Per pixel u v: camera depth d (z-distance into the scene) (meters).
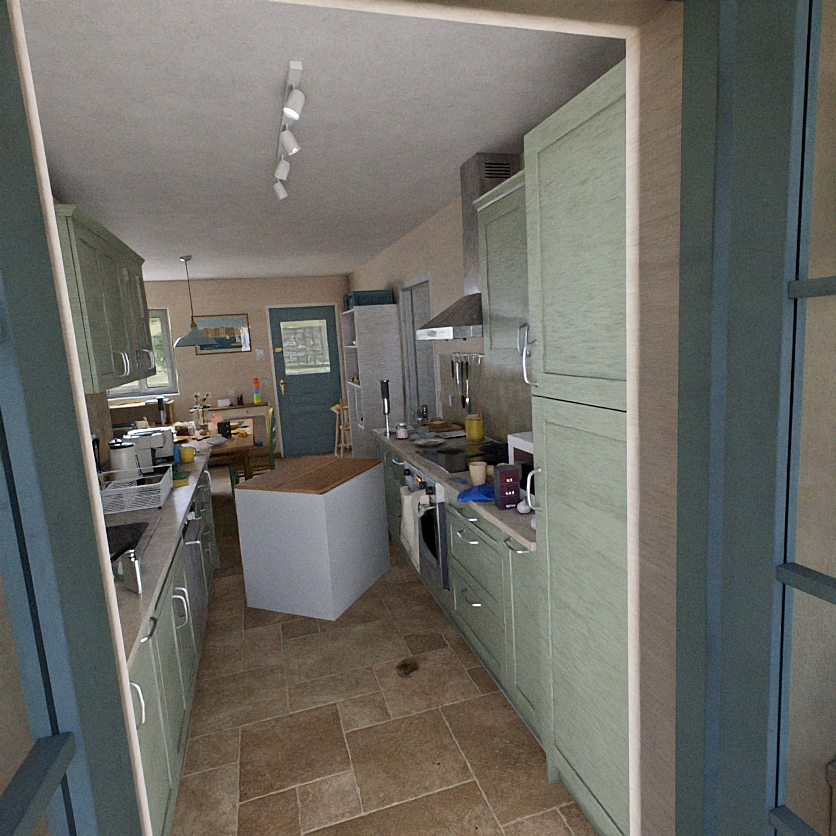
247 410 7.299
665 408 1.007
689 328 0.887
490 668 2.583
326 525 3.097
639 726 1.186
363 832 1.820
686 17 0.832
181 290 7.175
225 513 5.373
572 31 0.970
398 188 3.357
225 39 1.618
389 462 3.925
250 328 7.485
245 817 1.907
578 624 1.626
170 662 1.984
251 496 3.263
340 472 3.459
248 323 7.451
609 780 1.556
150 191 3.102
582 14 0.919
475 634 2.563
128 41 1.600
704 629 0.926
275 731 2.315
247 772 2.105
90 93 1.903
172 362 7.360
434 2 0.859
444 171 3.065
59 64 1.704
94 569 0.672
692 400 0.897
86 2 1.414
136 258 3.451
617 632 1.442
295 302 7.615
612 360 1.341
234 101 2.028
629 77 1.009
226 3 1.450
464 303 2.925
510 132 2.525
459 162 2.921
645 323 1.034
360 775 2.054
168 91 1.920
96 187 2.970
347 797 1.961
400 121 2.312
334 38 1.648
